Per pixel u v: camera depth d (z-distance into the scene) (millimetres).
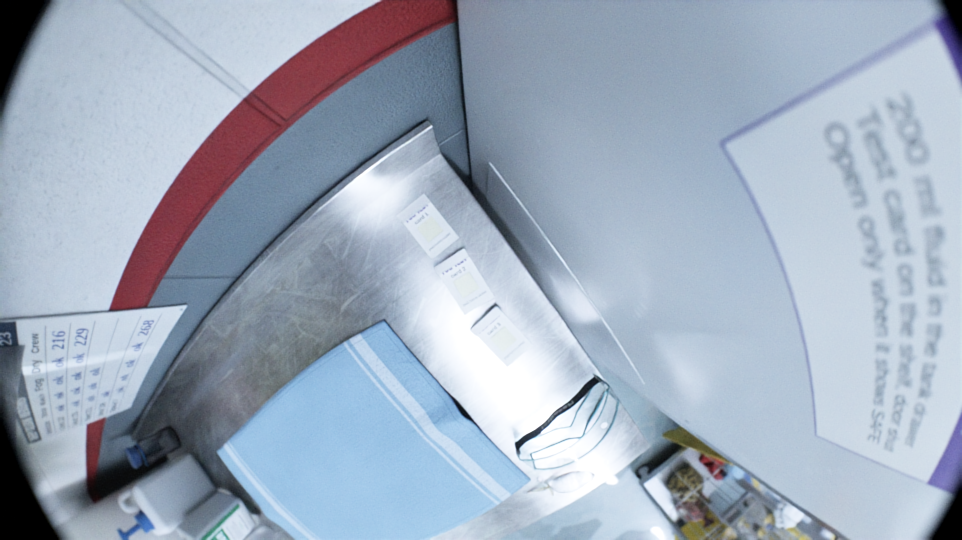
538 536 1262
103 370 128
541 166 272
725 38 57
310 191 301
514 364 414
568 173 233
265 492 373
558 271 484
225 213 211
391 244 414
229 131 148
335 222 383
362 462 391
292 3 102
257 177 213
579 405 415
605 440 415
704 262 143
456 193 421
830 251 60
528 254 633
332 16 132
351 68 188
